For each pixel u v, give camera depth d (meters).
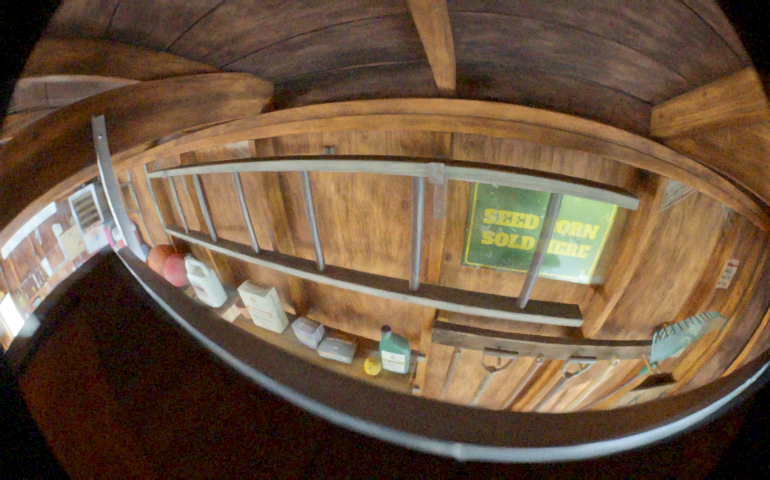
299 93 0.640
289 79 0.621
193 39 0.296
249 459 0.073
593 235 0.554
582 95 0.407
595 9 0.161
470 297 0.629
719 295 0.343
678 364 0.564
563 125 0.401
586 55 0.289
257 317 0.952
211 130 0.710
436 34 0.271
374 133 0.639
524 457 0.113
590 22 0.196
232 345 0.159
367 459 0.084
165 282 0.219
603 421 0.085
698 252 0.382
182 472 0.050
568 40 0.271
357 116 0.543
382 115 0.525
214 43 0.341
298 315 1.071
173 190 0.889
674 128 0.253
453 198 0.659
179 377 0.102
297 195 0.832
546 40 0.299
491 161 0.576
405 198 0.707
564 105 0.439
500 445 0.095
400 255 0.813
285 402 0.107
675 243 0.430
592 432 0.082
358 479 0.074
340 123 0.564
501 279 0.731
